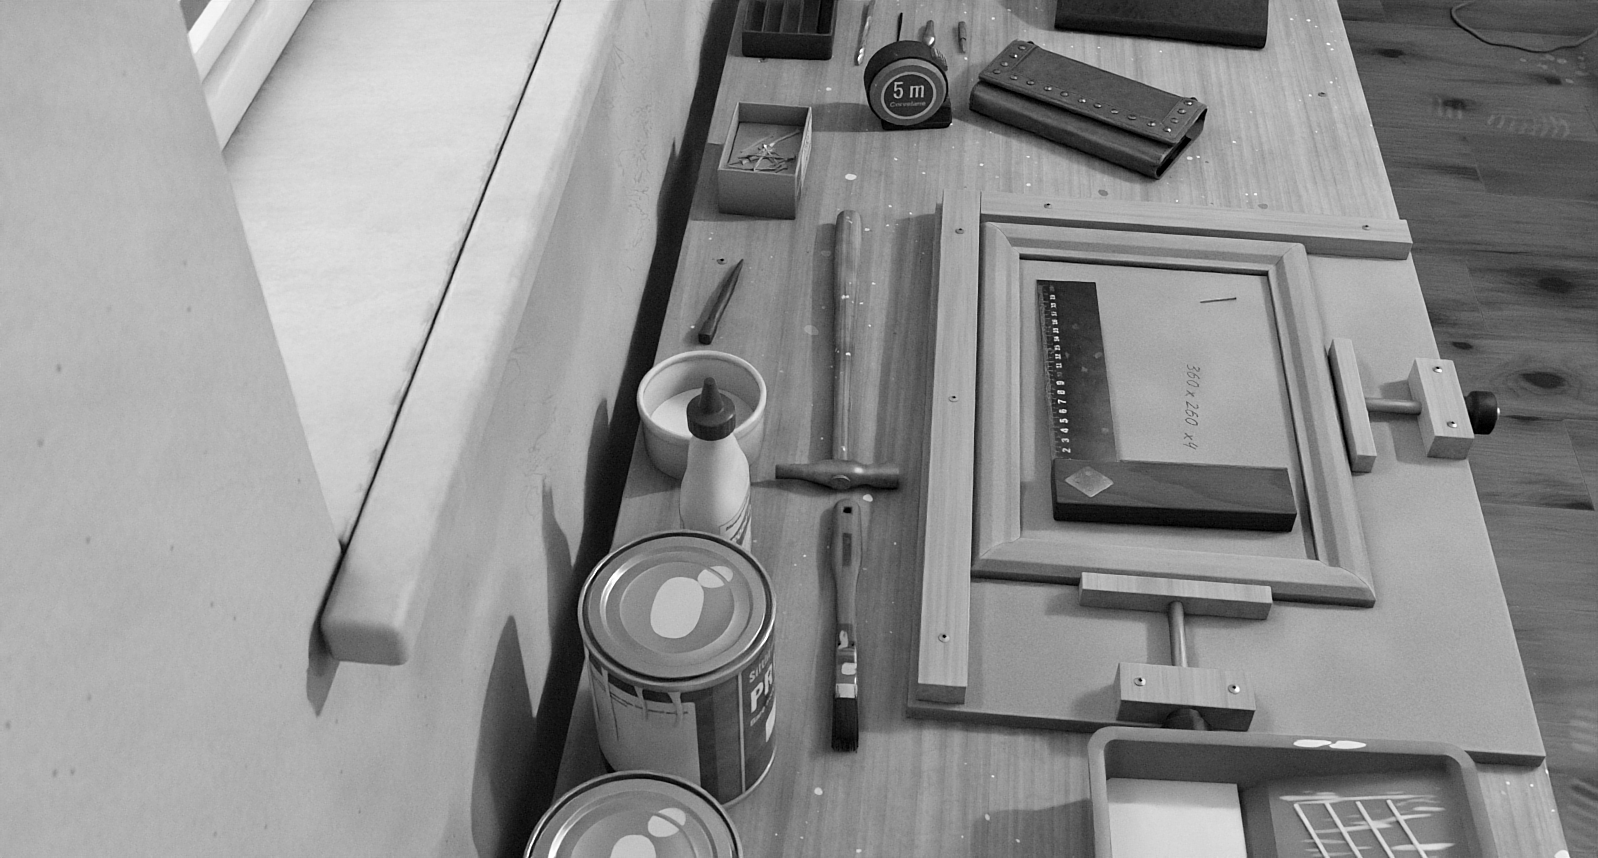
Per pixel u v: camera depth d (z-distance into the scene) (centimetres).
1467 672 97.2
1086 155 137.5
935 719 96.5
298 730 58.4
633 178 119.7
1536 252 263.6
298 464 56.7
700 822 78.5
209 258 48.1
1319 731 94.3
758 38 147.1
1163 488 105.7
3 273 36.9
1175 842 88.7
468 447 66.2
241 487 51.8
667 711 84.2
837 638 100.0
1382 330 119.6
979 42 150.4
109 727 43.7
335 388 67.6
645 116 122.9
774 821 91.7
